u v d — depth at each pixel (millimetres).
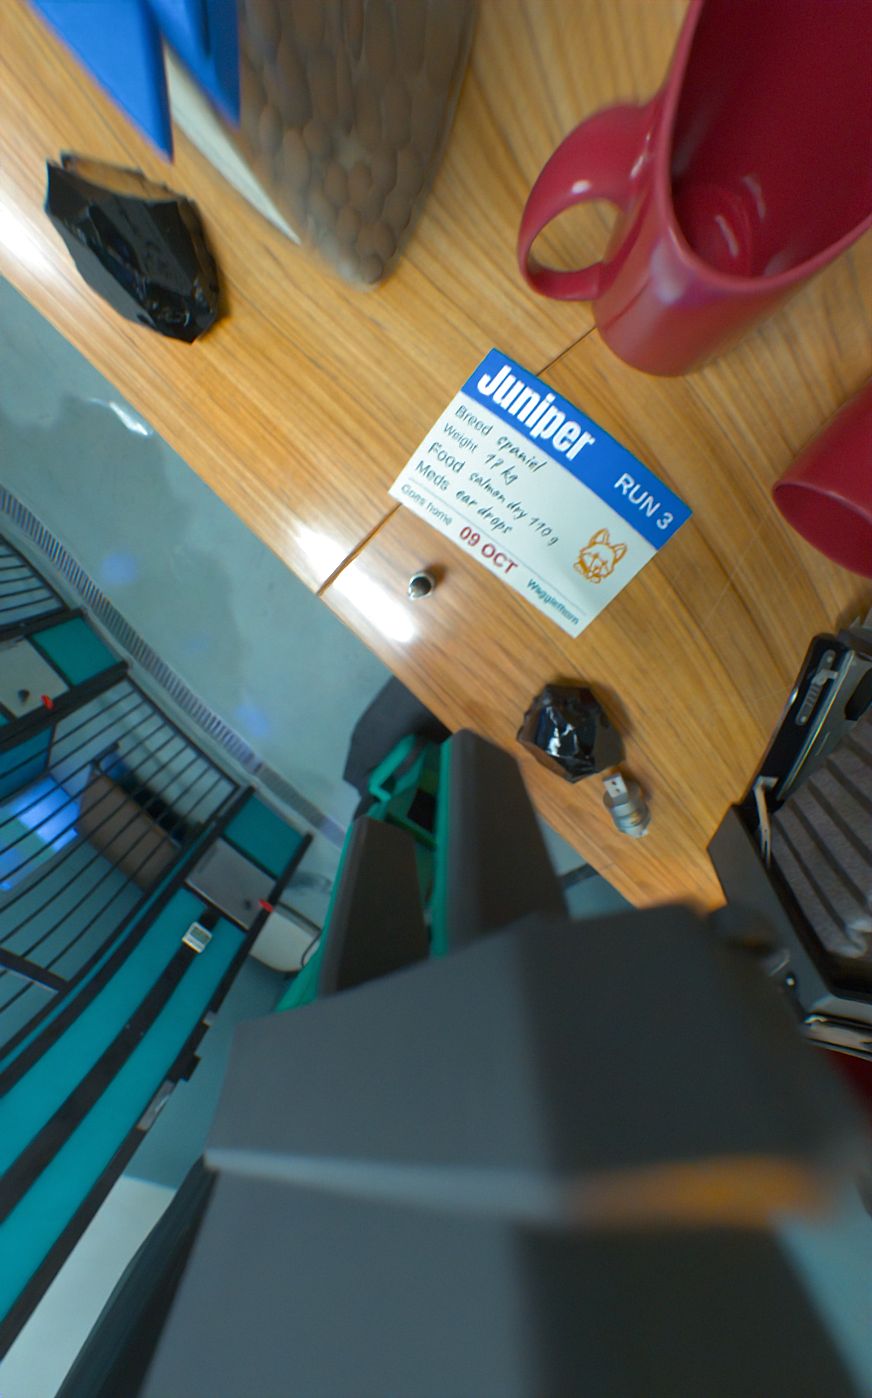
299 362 206
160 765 1758
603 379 189
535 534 234
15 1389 1263
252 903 1349
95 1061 764
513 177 152
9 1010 1471
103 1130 729
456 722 304
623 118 95
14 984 1511
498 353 190
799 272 95
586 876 1509
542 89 142
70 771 2010
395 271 176
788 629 230
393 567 259
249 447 235
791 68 119
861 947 165
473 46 142
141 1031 840
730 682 254
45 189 185
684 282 103
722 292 100
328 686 1381
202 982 1040
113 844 1926
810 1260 538
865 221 90
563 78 141
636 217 103
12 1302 636
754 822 296
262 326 197
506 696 287
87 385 1009
